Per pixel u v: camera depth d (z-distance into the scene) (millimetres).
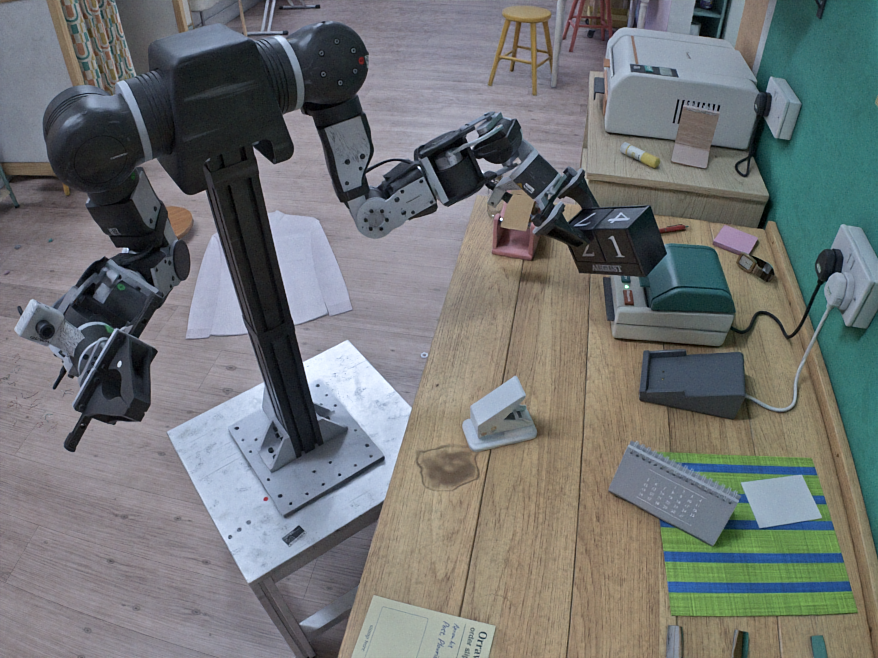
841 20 933
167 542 1530
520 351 992
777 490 790
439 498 799
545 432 875
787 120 1148
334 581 1466
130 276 716
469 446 855
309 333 2103
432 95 3583
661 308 947
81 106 583
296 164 2978
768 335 1015
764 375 949
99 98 603
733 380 869
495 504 792
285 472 1130
